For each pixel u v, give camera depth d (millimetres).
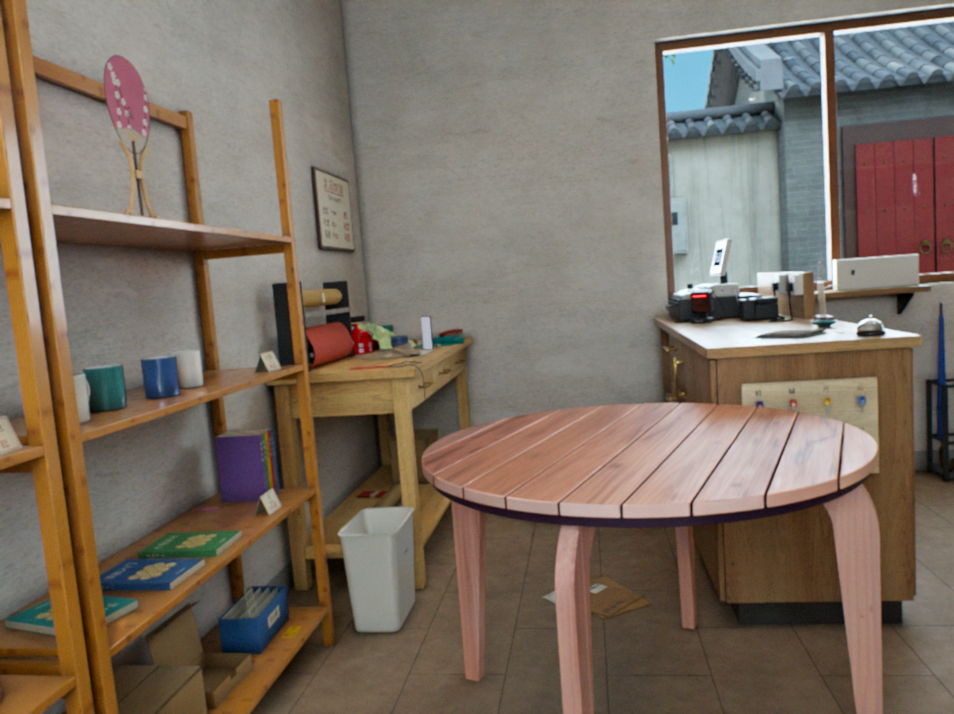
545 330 4197
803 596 2377
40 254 1275
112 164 2027
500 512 1529
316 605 2842
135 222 1541
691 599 2399
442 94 4139
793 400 2284
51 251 1288
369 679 2265
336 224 3807
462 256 4222
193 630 2104
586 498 1435
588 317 4153
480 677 2210
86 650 1349
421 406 4356
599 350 4164
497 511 1535
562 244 4130
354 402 2895
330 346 3183
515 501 1478
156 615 1530
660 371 4126
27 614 1527
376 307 4331
